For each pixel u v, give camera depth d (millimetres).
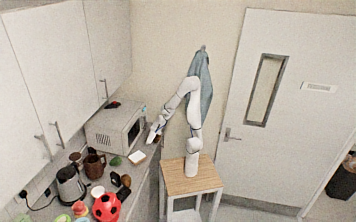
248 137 1963
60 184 1365
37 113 956
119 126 1733
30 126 931
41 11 891
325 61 1507
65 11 1022
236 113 1853
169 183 1604
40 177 1474
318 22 1390
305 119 1769
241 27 1611
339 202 2648
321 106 1686
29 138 936
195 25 1673
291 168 2068
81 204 1369
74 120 1229
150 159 1829
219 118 2073
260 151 2024
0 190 843
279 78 1624
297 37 1457
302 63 1540
